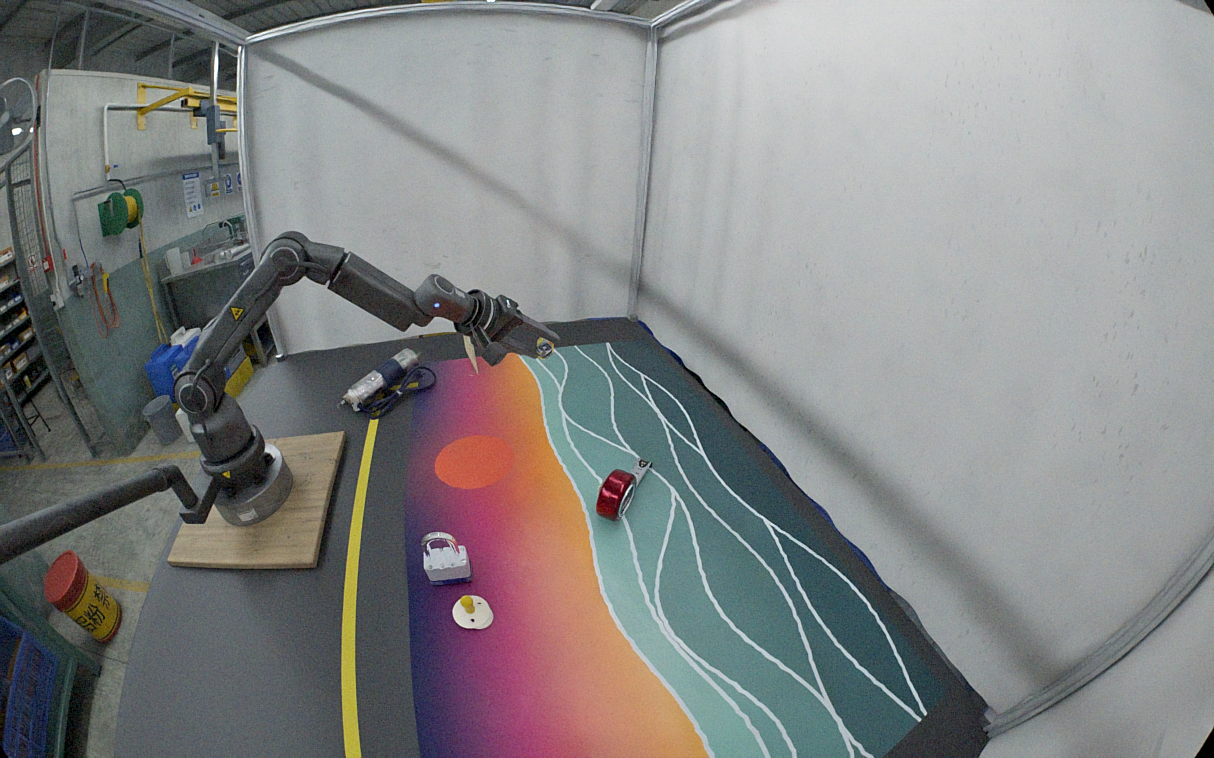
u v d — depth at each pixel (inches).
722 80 23.80
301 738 8.04
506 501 21.32
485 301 20.78
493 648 13.80
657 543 19.39
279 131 24.00
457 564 15.73
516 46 27.73
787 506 21.60
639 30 29.76
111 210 40.37
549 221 38.04
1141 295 4.25
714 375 31.96
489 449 25.02
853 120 15.13
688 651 14.11
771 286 23.87
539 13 26.40
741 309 27.78
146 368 58.63
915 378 14.77
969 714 8.26
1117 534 4.86
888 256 15.37
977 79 8.12
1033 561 8.40
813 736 9.94
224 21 42.69
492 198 34.83
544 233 38.49
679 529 20.23
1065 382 7.88
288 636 11.86
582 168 35.95
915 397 14.85
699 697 12.20
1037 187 7.58
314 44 20.99
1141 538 3.72
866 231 16.26
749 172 23.90
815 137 17.92
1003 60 6.65
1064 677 4.74
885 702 10.44
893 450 16.20
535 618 15.31
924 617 13.49
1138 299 4.40
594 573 17.66
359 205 30.41
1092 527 6.04
